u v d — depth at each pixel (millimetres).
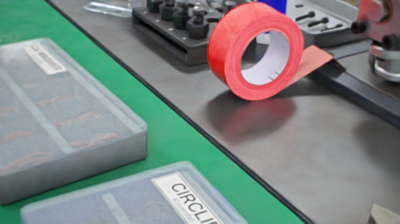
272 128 514
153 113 531
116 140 439
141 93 565
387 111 528
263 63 578
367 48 651
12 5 775
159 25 660
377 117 537
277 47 566
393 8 502
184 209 360
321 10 793
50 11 759
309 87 587
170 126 511
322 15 775
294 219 406
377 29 523
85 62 623
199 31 622
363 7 531
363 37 704
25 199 416
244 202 420
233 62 525
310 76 607
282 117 532
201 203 366
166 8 664
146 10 703
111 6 776
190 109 540
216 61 536
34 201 414
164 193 374
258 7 534
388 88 564
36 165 407
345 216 410
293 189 436
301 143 493
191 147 483
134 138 448
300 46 554
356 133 511
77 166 428
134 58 637
